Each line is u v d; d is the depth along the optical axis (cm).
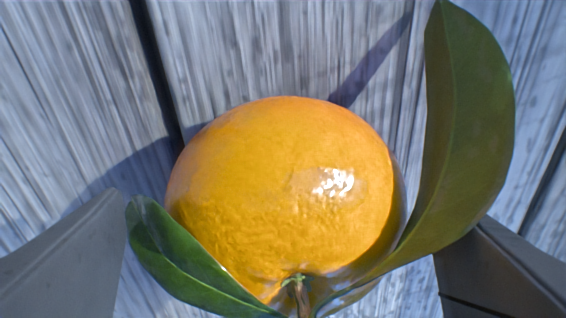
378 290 17.4
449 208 8.2
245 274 8.4
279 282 8.9
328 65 10.7
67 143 11.7
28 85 10.5
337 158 8.3
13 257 6.4
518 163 13.3
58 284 6.7
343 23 10.0
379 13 9.9
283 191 8.0
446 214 8.1
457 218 7.9
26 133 11.4
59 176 12.4
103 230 8.3
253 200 8.0
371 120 11.9
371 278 8.3
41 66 10.2
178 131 13.5
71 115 11.1
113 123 11.4
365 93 11.3
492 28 10.3
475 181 8.0
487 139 8.1
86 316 7.6
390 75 11.0
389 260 8.4
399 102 11.5
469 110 8.5
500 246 6.8
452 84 9.0
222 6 9.5
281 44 10.2
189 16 9.6
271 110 8.8
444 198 8.4
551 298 5.6
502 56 8.1
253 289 8.7
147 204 9.1
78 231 7.3
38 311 6.2
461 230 7.6
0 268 6.1
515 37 10.5
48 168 12.2
